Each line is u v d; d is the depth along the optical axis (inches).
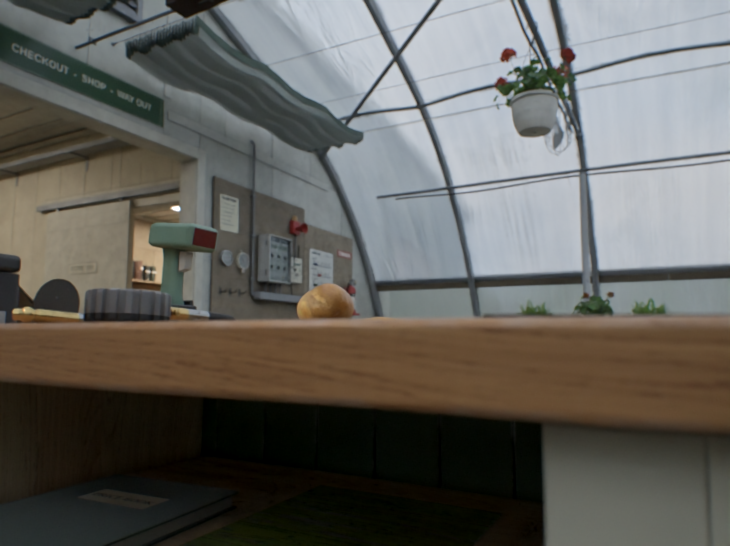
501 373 8.64
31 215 240.41
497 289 234.80
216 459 44.06
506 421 34.48
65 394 35.63
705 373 7.38
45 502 29.05
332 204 231.65
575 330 8.19
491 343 8.75
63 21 122.63
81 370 13.29
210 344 11.48
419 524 28.75
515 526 28.84
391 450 37.91
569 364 8.19
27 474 33.22
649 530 8.55
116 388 12.74
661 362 7.64
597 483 8.95
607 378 7.94
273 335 10.75
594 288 215.32
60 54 127.27
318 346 10.25
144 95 148.31
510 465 34.16
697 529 8.25
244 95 160.38
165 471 40.15
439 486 36.21
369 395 9.67
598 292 215.29
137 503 29.17
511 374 8.57
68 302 48.09
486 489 34.72
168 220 405.62
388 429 38.14
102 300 18.85
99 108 135.72
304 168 214.22
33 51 121.58
